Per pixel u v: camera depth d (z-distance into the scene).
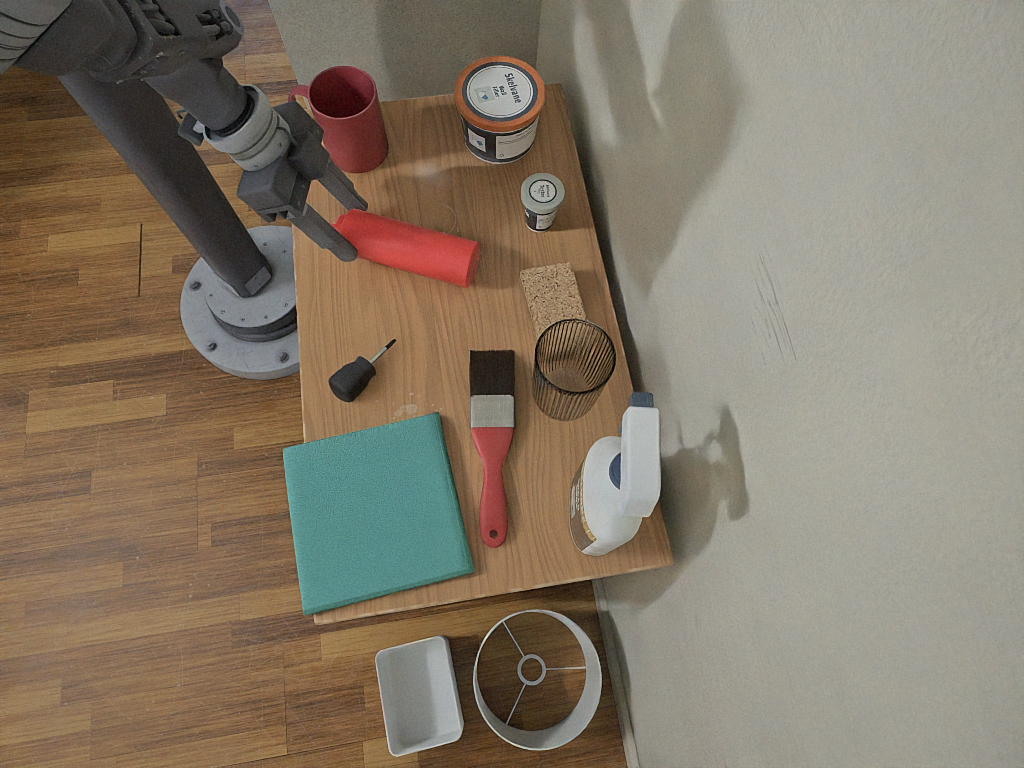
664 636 0.837
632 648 1.044
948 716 0.322
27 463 1.314
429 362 0.750
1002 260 0.254
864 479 0.363
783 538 0.470
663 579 0.804
